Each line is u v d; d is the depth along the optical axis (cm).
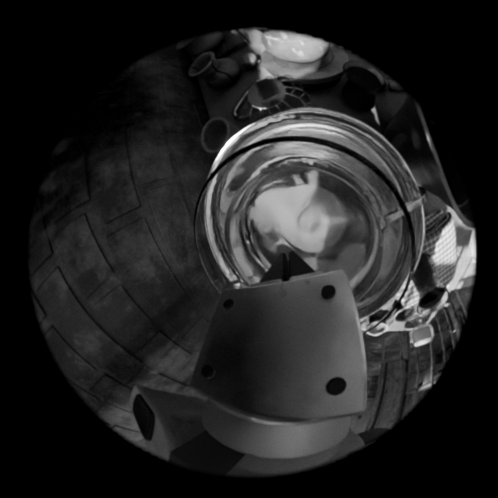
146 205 17.4
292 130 8.9
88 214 8.8
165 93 11.0
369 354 137.6
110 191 11.3
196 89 16.6
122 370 9.8
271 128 8.9
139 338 15.2
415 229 5.7
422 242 5.1
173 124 16.9
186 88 14.4
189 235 25.3
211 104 18.8
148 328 16.9
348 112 9.8
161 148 16.9
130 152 12.2
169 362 18.9
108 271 12.3
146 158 15.1
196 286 26.9
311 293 5.1
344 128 5.8
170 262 22.2
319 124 6.8
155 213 18.9
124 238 14.6
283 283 6.3
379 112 6.0
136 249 16.5
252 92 8.1
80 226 7.8
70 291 5.9
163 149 17.3
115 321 12.2
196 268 27.0
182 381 20.3
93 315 9.0
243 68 9.6
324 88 8.3
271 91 7.4
